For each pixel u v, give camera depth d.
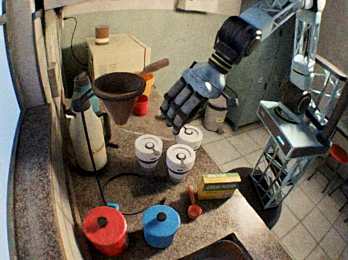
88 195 0.619
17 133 0.397
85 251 0.406
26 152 0.367
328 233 1.294
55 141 0.564
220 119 2.289
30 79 0.459
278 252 0.492
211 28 1.871
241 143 2.276
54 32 0.847
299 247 1.233
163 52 1.817
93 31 1.412
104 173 0.705
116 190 0.655
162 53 1.819
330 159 2.058
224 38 0.446
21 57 0.411
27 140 0.396
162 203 0.624
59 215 0.346
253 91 2.106
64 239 0.306
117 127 0.920
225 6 1.771
